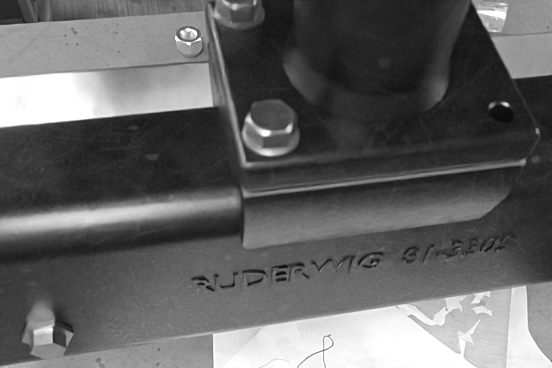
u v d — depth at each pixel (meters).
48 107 0.340
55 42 0.626
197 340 0.483
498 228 0.297
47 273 0.253
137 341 0.324
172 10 1.959
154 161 0.249
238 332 0.488
